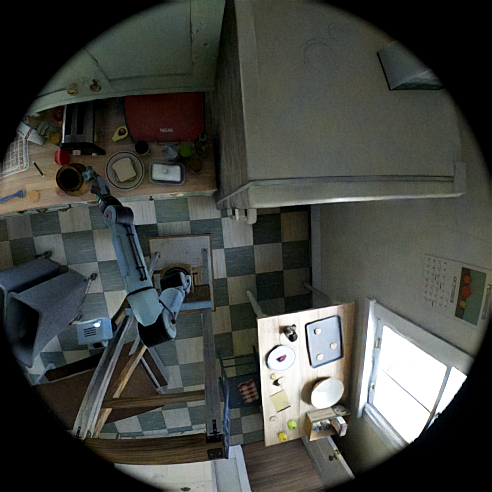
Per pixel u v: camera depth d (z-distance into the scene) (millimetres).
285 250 2349
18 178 1033
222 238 2209
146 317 640
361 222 1600
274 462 2846
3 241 1813
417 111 584
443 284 997
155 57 531
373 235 1490
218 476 2247
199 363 2375
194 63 572
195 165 1112
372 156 578
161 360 2293
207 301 1150
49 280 1553
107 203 692
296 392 1757
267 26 477
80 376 1722
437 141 612
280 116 519
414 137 594
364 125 561
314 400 1735
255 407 2604
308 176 556
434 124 602
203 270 1590
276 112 516
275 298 2415
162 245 1950
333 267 2043
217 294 2290
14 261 1866
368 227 1532
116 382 905
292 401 1766
